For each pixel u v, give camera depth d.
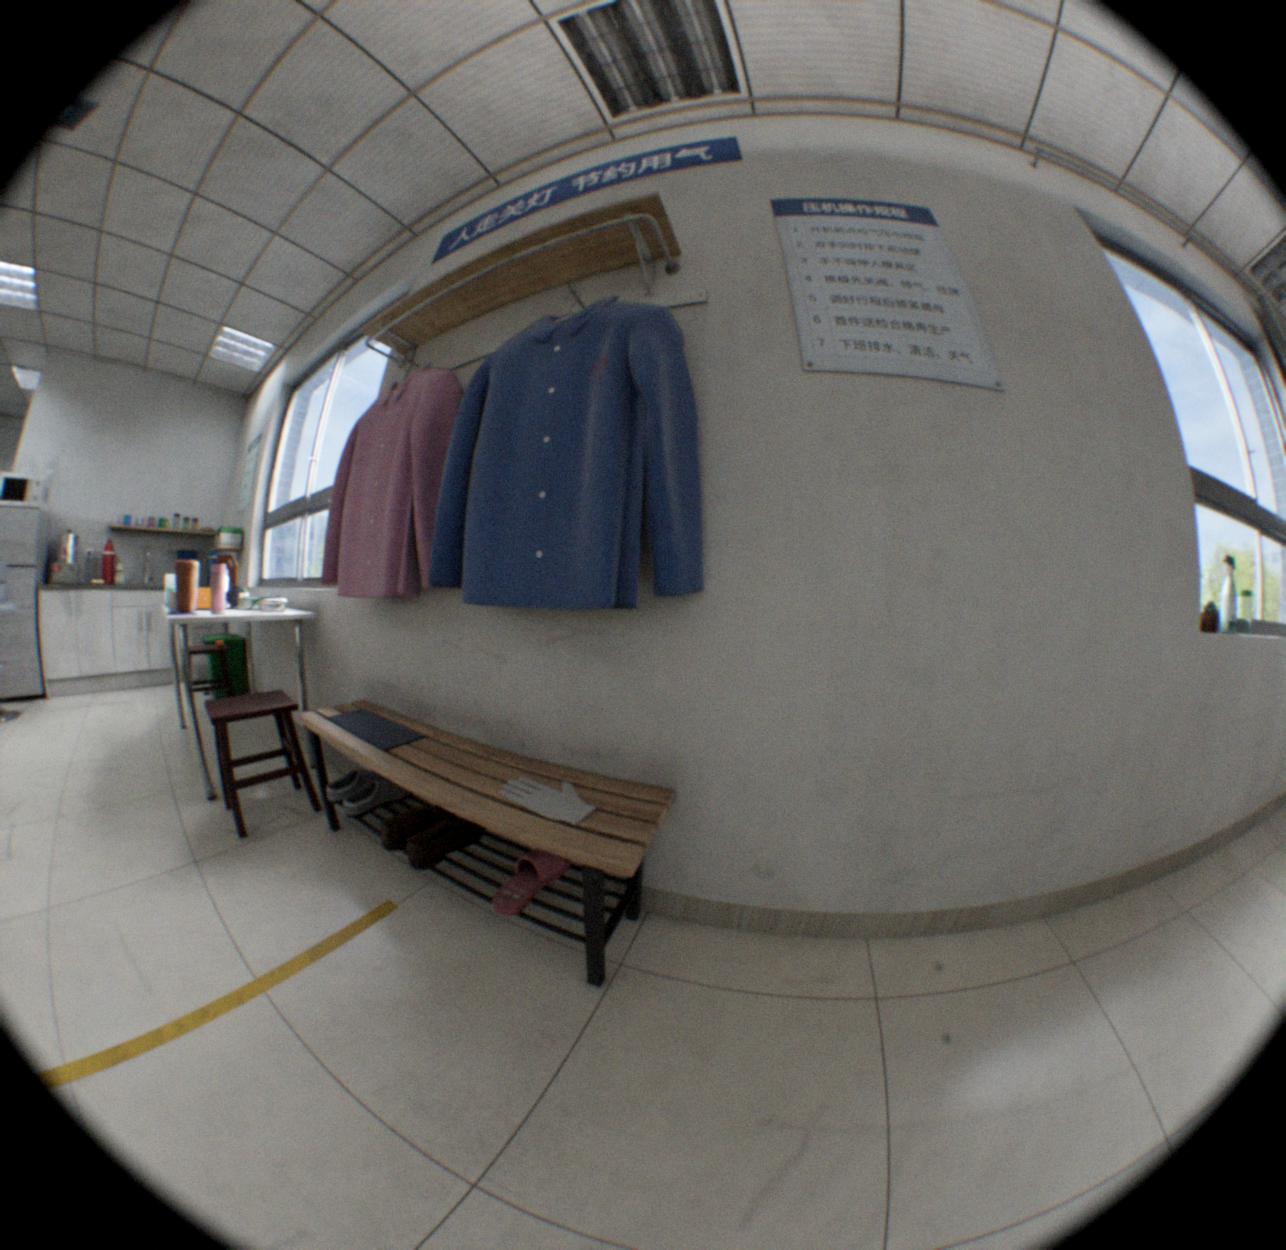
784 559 0.706
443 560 0.803
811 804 0.687
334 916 0.558
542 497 0.720
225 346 1.382
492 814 0.618
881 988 0.453
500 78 0.394
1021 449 0.509
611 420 0.632
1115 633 0.422
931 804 0.595
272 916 0.455
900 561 0.627
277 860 0.650
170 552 1.714
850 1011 0.417
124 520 1.163
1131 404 0.337
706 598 0.759
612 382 0.637
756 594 0.725
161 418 1.331
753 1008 0.481
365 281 1.349
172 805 0.579
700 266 0.731
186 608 0.781
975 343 0.515
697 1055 0.376
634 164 0.772
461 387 0.890
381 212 0.941
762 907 0.716
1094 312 0.331
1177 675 0.311
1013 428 0.511
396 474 0.840
